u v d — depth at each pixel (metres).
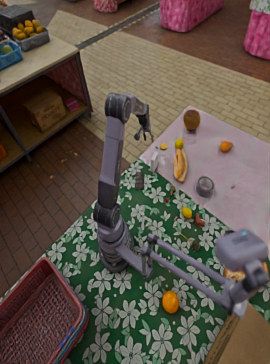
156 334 0.847
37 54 2.449
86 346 0.841
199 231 1.094
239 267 0.387
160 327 0.860
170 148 1.477
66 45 2.548
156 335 0.845
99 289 0.963
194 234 1.086
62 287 0.891
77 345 0.845
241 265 0.386
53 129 2.711
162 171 1.357
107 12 6.096
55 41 2.656
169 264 0.559
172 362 0.793
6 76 2.165
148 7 6.205
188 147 1.470
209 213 1.152
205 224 1.115
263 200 1.177
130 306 0.913
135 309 0.905
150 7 6.197
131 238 1.049
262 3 3.423
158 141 1.529
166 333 0.847
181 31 4.821
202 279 0.956
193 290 0.932
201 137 1.521
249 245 0.395
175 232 1.100
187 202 1.203
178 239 1.077
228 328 0.720
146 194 1.257
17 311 0.844
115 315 0.897
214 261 0.999
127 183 1.317
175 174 1.284
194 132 1.558
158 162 1.406
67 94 3.206
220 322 0.855
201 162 1.378
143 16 5.747
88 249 1.079
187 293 0.927
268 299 0.891
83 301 0.938
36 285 0.882
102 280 0.985
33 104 2.594
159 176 1.332
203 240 1.064
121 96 0.647
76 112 2.902
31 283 0.854
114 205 0.766
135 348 0.826
